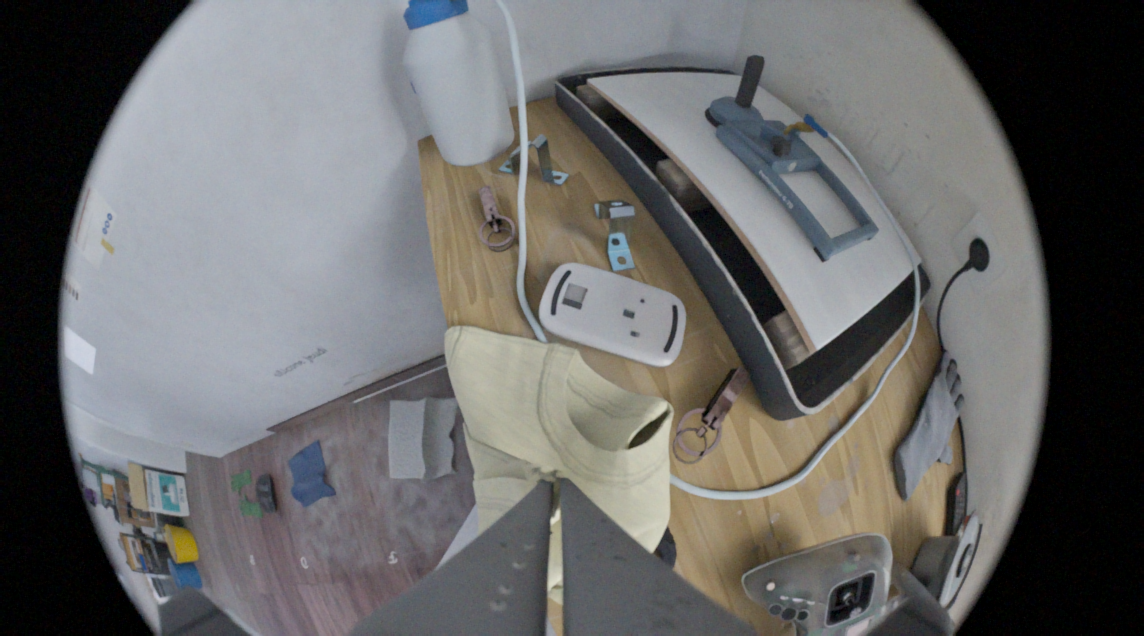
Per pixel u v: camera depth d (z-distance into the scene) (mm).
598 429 203
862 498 159
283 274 471
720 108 234
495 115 280
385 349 905
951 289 157
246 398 759
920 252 202
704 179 219
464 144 296
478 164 330
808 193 211
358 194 422
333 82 236
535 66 339
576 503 102
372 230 505
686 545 177
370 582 853
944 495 116
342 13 152
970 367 130
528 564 59
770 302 231
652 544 163
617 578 52
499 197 304
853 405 192
